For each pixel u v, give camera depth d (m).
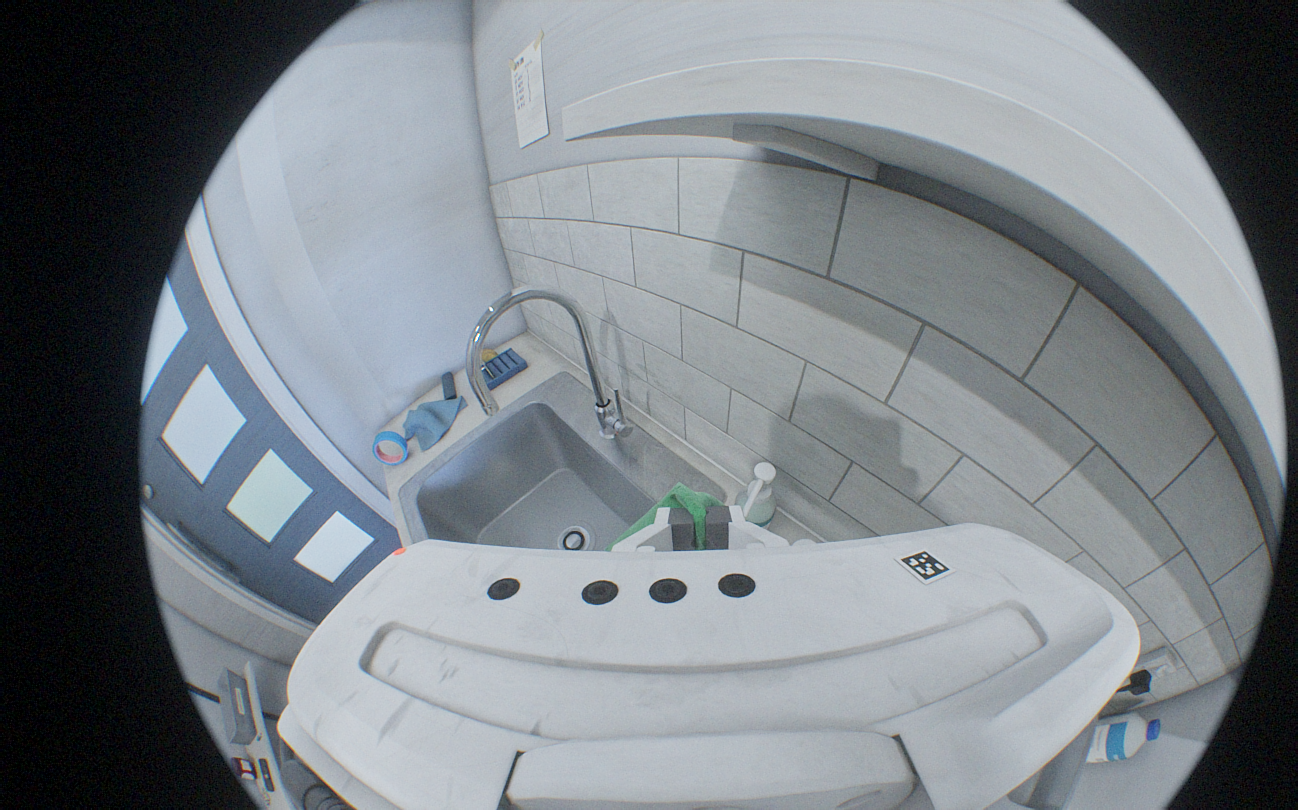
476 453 0.661
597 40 0.177
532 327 0.909
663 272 0.403
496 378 0.751
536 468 0.839
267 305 0.255
